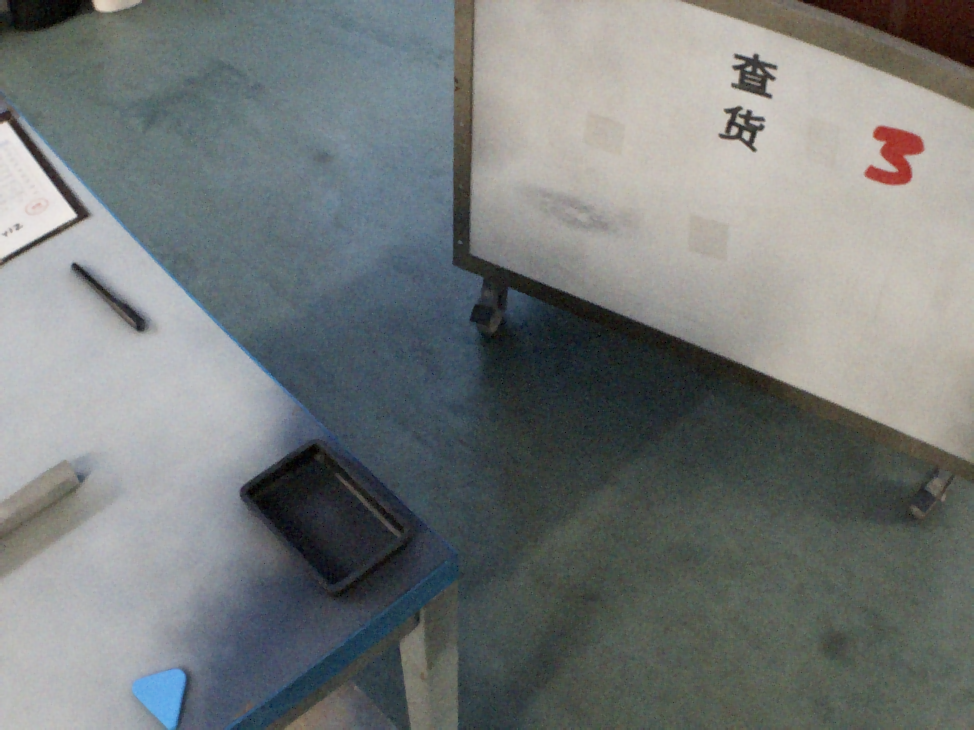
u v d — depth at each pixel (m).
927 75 1.154
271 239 2.198
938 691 1.458
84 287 0.912
